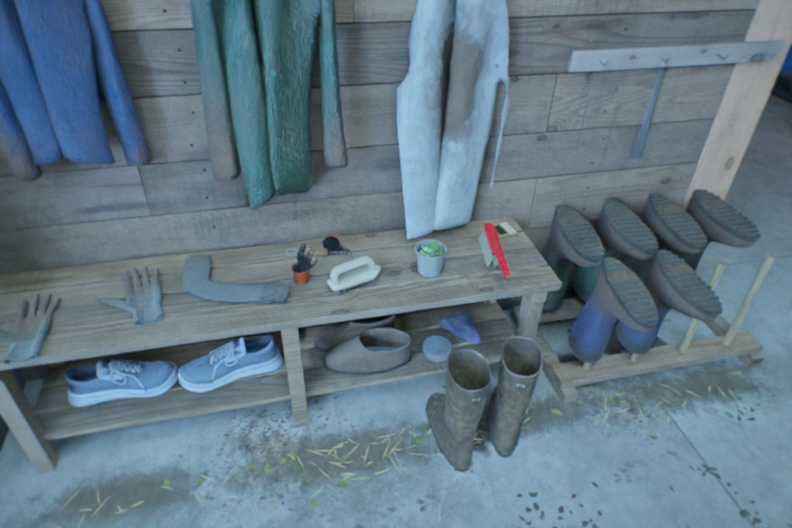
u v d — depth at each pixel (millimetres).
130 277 1591
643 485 1605
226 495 1549
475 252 1726
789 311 2233
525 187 1862
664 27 1636
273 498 1545
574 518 1521
